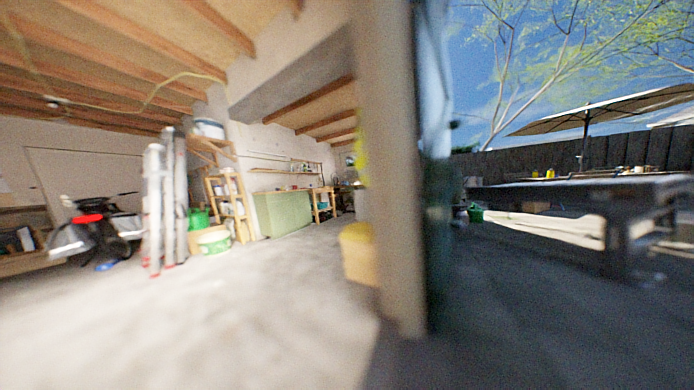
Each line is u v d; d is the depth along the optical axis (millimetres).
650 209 714
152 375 545
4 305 995
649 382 441
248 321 742
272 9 1066
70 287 1153
